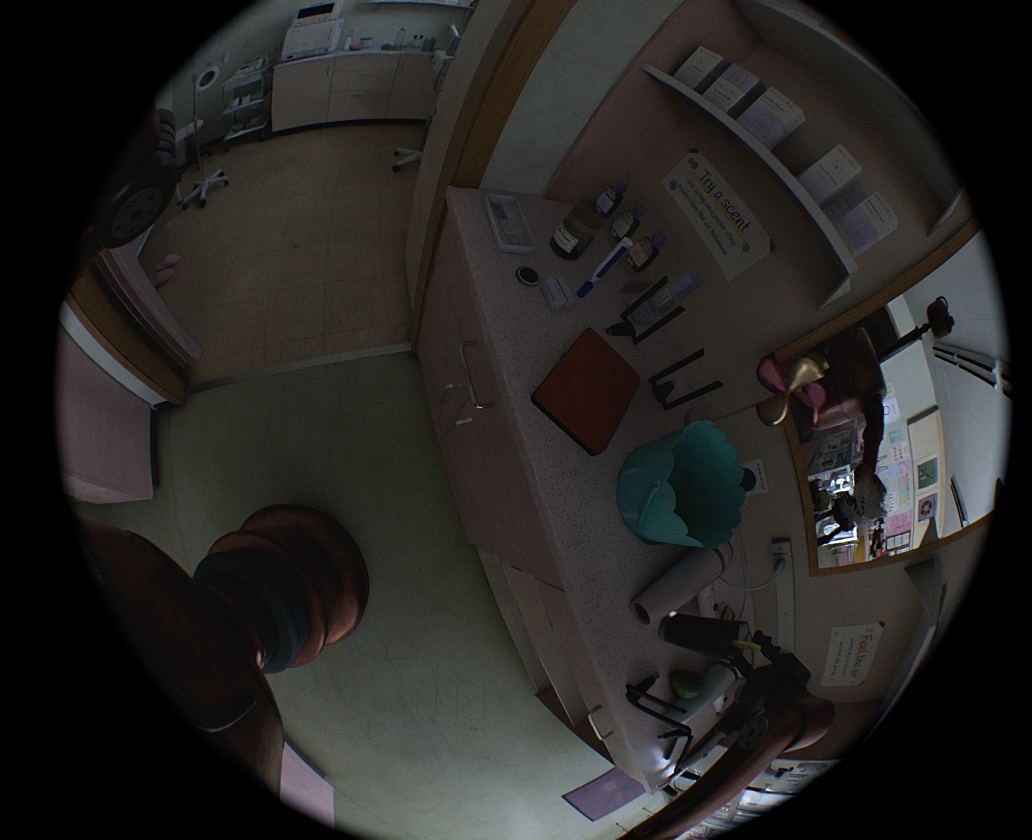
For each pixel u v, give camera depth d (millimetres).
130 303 270
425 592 936
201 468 668
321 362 1063
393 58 1130
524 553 528
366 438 1057
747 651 430
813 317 359
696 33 193
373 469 1030
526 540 503
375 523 961
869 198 140
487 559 995
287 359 998
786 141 273
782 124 196
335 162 1429
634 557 408
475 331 537
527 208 596
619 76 337
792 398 367
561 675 661
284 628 319
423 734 618
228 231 959
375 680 685
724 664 344
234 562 321
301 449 925
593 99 393
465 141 437
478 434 625
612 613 360
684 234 558
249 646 206
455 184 527
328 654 656
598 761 742
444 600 951
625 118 433
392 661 757
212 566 285
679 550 447
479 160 485
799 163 275
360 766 362
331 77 1028
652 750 255
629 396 493
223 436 766
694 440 450
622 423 486
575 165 551
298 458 908
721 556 385
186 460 631
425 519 1046
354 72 1097
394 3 657
